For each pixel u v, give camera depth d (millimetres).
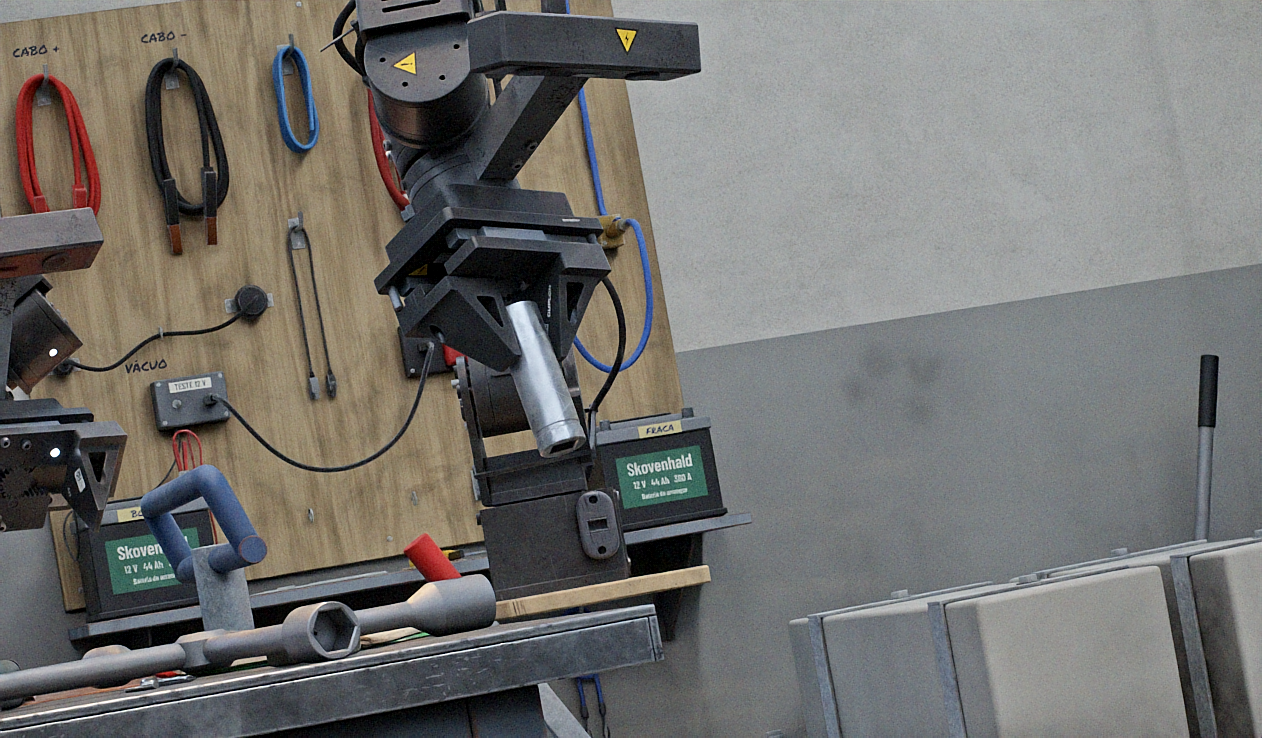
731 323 5236
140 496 4734
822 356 5282
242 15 5005
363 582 4724
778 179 5294
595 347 5134
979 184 5416
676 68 1481
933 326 5356
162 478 4875
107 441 1748
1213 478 5500
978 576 5329
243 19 5005
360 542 4967
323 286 4997
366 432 4992
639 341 5160
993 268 5406
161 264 4915
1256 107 5619
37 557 4814
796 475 5242
